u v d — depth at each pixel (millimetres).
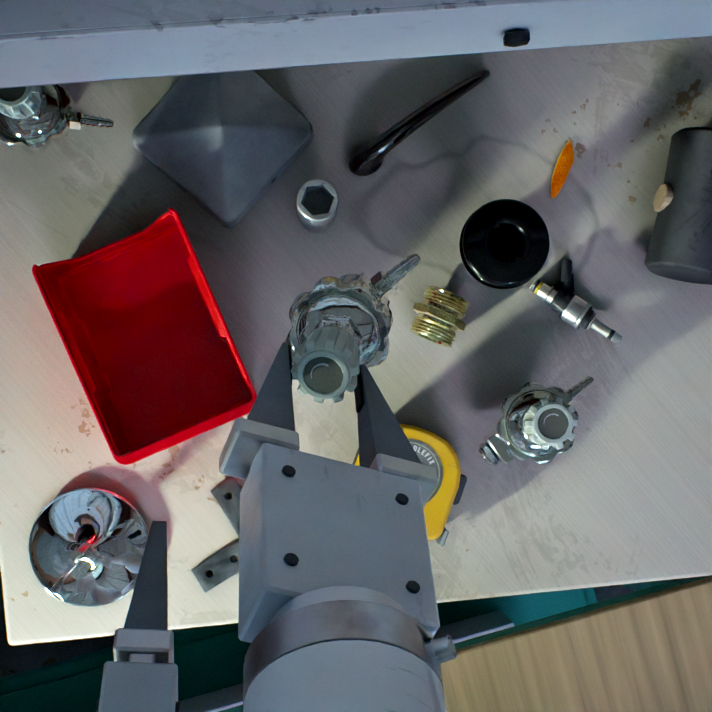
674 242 910
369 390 664
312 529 551
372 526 568
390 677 474
